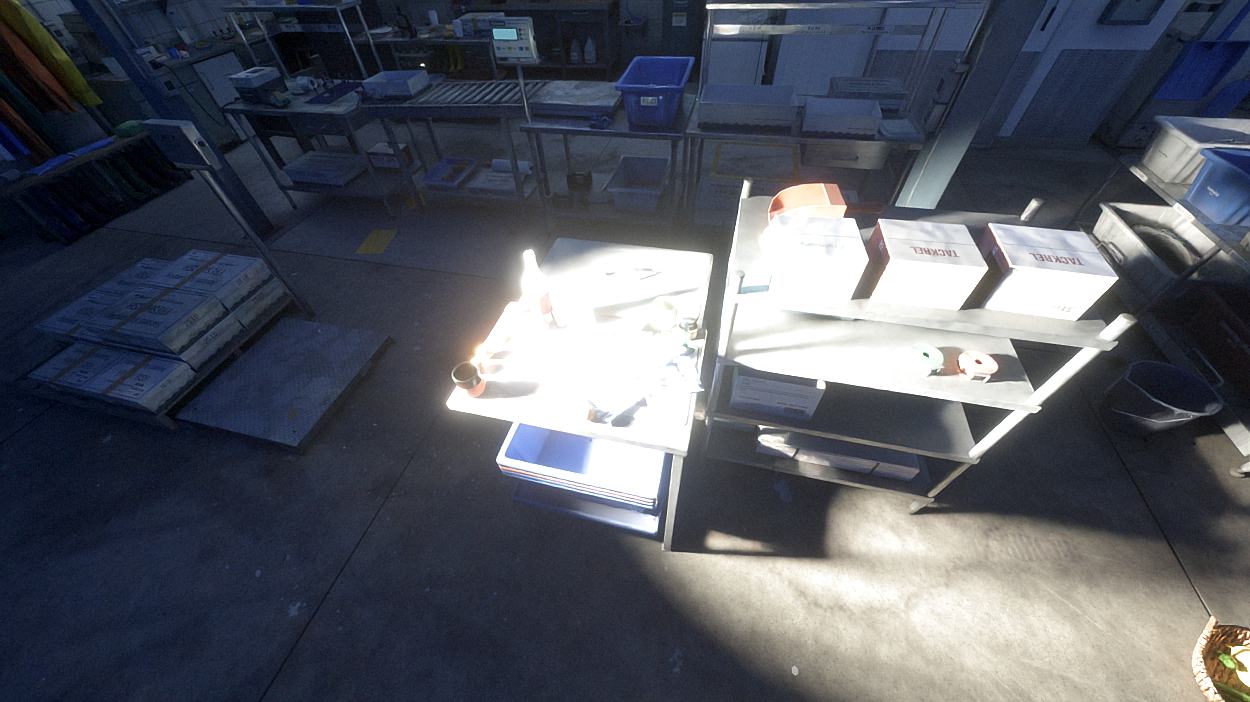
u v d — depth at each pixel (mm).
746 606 1681
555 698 1519
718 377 1545
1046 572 1712
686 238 3187
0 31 3397
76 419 2459
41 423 2451
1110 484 1936
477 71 5144
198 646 1677
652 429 1244
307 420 2275
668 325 1408
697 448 2152
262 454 2246
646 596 1721
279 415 2305
